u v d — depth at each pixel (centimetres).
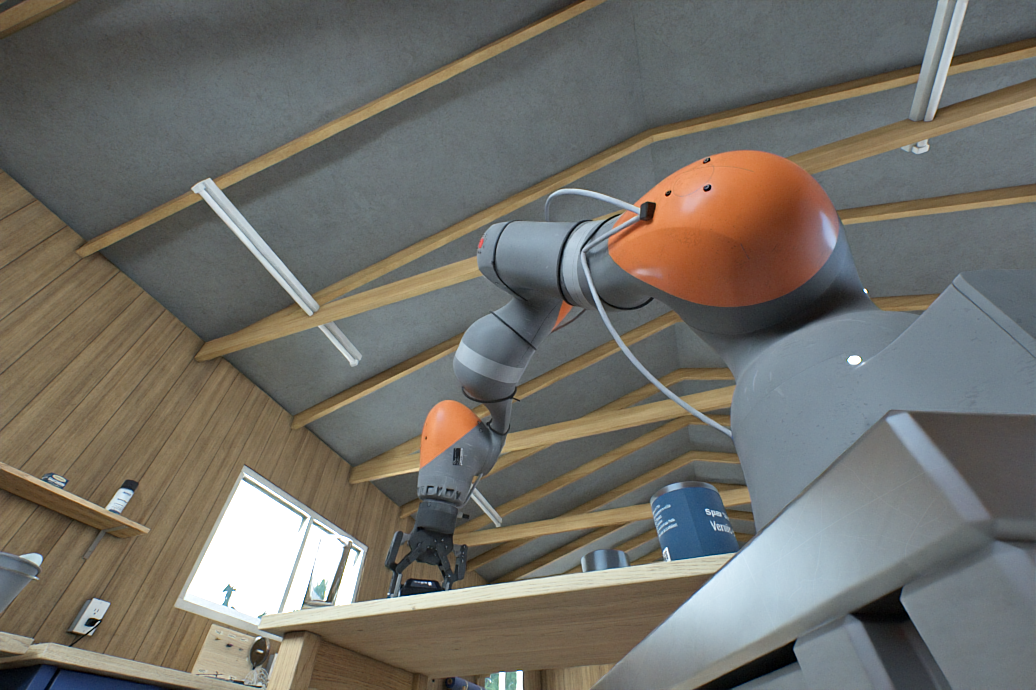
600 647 82.9
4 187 192.3
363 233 259.2
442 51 217.6
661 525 66.5
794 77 233.6
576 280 61.1
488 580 573.8
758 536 7.6
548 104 247.0
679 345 403.7
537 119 250.0
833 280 39.3
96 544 190.8
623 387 417.9
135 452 215.0
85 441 196.9
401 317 300.7
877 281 305.4
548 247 65.3
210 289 252.4
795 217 35.8
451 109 234.1
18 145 192.3
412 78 220.6
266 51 198.1
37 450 180.6
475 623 70.6
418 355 321.8
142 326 233.6
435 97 228.5
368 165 238.3
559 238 64.6
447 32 213.6
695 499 65.2
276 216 239.8
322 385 314.7
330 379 313.7
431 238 269.4
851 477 5.7
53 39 176.7
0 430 171.6
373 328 299.3
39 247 198.9
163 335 243.2
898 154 246.5
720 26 226.4
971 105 173.6
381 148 235.3
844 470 5.8
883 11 206.0
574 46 233.6
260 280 257.7
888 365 24.3
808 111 243.1
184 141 208.6
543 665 93.8
